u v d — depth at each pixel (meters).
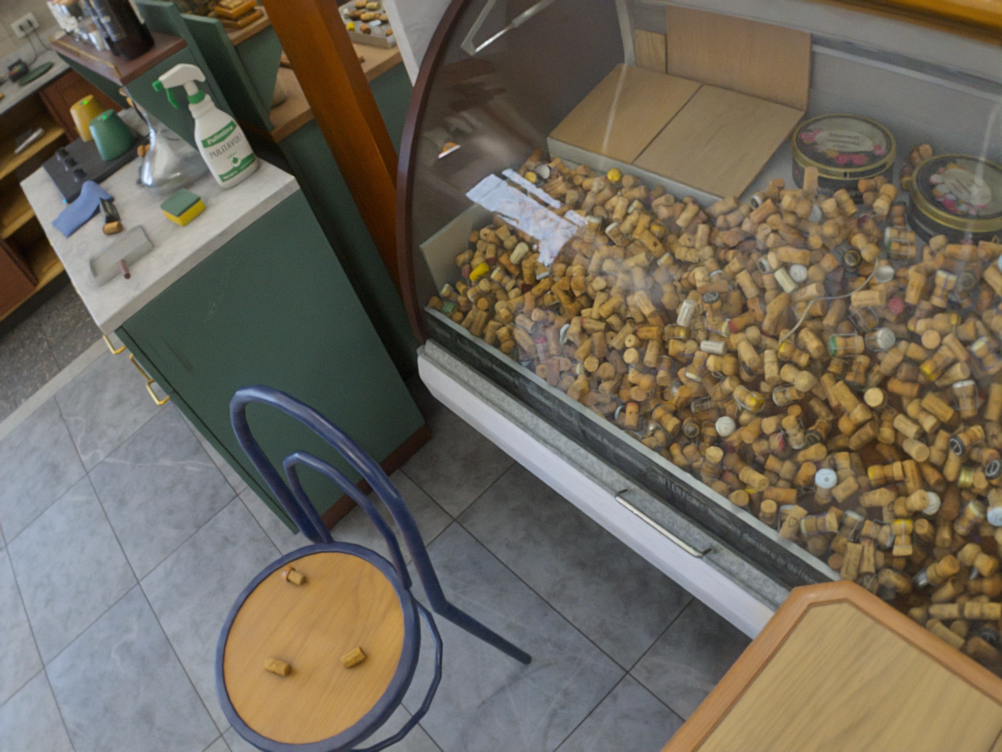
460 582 1.710
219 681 1.174
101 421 2.489
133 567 1.993
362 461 0.961
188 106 1.347
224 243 1.332
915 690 0.638
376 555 1.274
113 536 2.096
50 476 2.367
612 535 1.689
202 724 1.608
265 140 1.648
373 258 1.919
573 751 1.379
